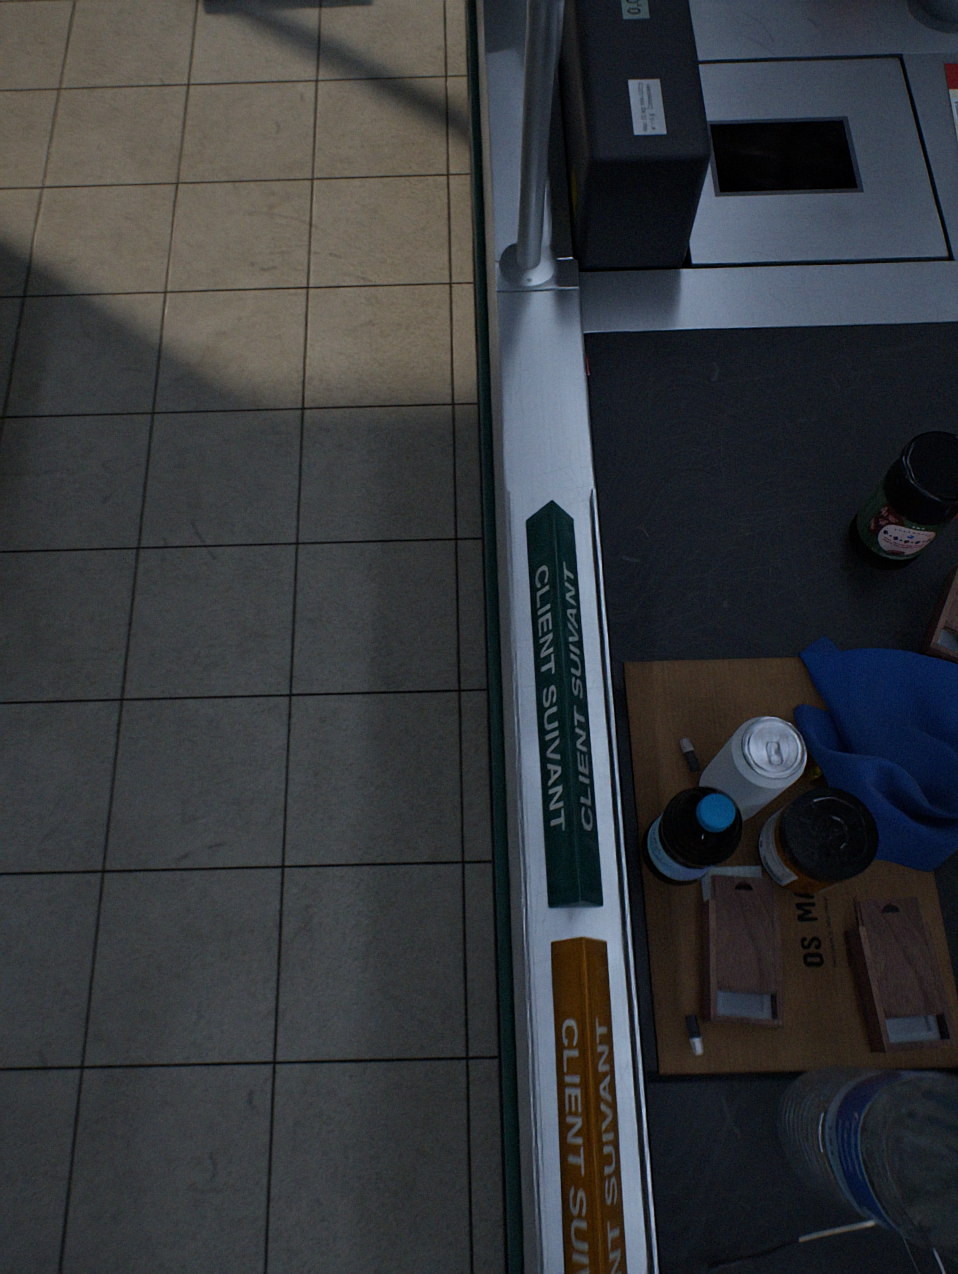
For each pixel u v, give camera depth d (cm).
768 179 112.0
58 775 176.5
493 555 126.6
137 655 184.6
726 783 77.7
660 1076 78.6
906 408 100.7
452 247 218.3
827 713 88.4
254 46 242.0
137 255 219.0
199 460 199.6
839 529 95.9
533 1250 76.1
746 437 99.8
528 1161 80.9
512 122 113.2
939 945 81.4
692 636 92.1
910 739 86.9
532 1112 76.1
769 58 119.1
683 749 87.2
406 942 165.1
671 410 101.1
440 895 167.8
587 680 88.6
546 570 89.7
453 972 163.3
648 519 96.6
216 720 179.7
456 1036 159.7
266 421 202.7
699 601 93.4
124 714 180.4
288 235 220.3
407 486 196.6
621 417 100.9
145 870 170.2
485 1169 152.7
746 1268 73.8
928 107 115.6
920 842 81.5
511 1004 107.1
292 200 224.0
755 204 110.8
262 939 165.7
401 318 211.5
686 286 106.8
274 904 167.7
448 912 166.7
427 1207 151.0
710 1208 75.2
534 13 78.4
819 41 119.8
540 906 81.6
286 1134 155.0
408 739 177.8
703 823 69.3
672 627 92.5
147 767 176.8
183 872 169.9
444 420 202.1
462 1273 147.8
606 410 101.3
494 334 112.2
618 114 95.9
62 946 165.8
